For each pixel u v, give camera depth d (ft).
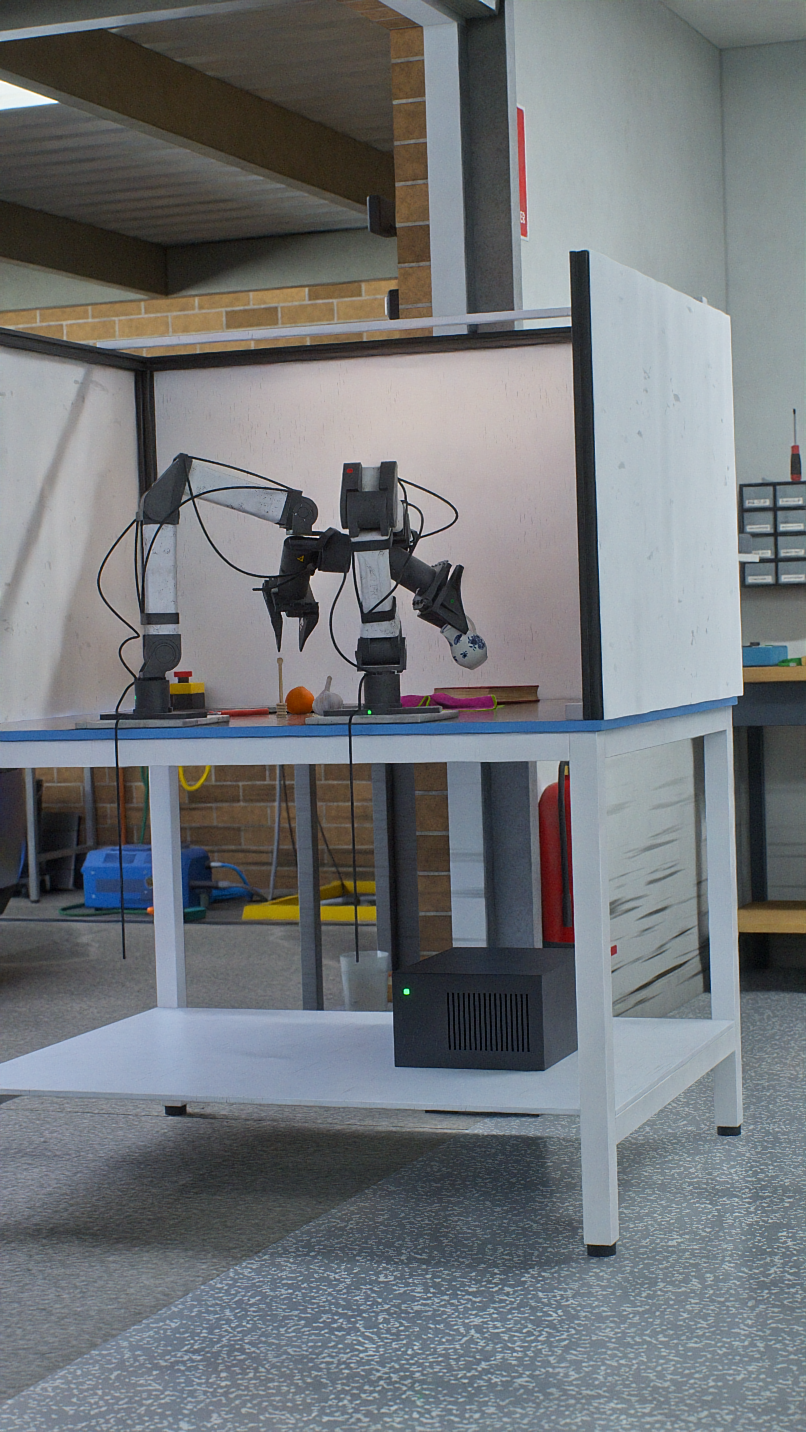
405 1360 11.880
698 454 15.746
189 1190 15.630
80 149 26.430
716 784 16.629
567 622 17.125
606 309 13.648
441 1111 17.811
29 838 32.623
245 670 17.942
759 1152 16.191
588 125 20.250
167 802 17.960
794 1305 12.602
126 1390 11.551
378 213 17.816
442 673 17.438
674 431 15.129
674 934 22.295
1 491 16.118
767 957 24.473
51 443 16.791
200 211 30.735
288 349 17.585
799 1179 15.386
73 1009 23.306
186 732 14.309
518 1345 12.065
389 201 17.989
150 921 30.217
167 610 14.703
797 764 24.426
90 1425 11.058
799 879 24.474
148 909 30.756
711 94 24.034
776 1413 10.915
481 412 17.265
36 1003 23.760
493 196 17.531
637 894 21.215
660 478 14.787
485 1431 10.802
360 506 13.827
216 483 14.739
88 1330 12.566
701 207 23.606
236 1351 12.118
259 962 26.153
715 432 16.155
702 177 23.659
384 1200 15.189
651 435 14.577
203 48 21.955
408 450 17.440
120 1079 15.193
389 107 24.730
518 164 17.471
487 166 17.536
